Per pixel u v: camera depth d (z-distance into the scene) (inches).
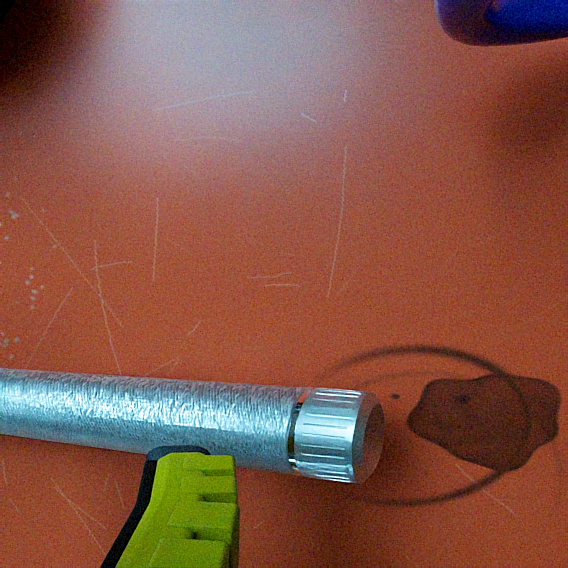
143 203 8.75
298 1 8.05
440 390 8.77
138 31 8.33
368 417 6.97
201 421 7.32
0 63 8.61
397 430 8.94
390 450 9.01
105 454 9.51
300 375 8.95
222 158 8.52
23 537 9.92
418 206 8.35
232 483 5.82
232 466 6.13
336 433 6.84
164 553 4.79
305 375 8.94
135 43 8.37
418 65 8.04
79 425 7.84
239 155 8.48
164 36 8.31
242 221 8.64
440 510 9.09
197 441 7.36
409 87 8.10
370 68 8.10
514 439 8.76
